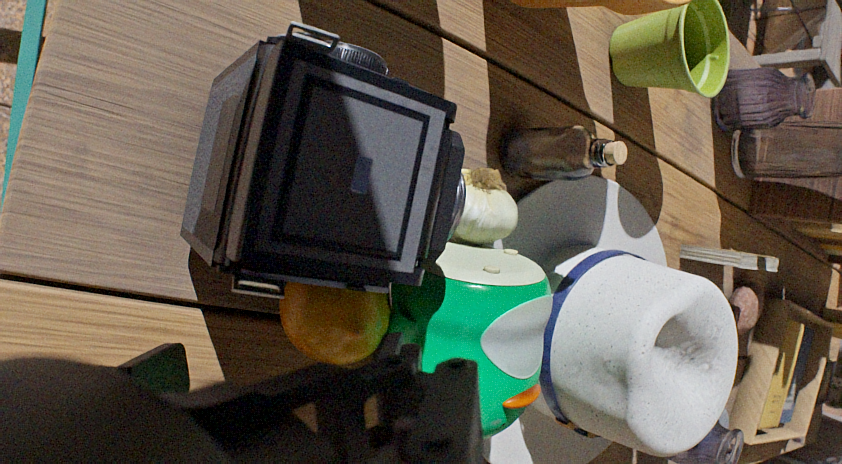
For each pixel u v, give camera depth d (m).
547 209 0.422
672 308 0.345
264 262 0.156
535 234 0.419
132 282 0.257
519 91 0.394
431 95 0.182
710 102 0.572
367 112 0.168
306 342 0.252
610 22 0.449
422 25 0.345
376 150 0.172
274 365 0.309
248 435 0.099
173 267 0.269
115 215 0.249
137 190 0.254
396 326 0.277
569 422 0.407
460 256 0.305
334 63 0.160
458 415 0.101
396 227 0.180
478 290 0.268
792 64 1.344
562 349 0.377
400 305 0.290
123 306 0.256
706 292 0.368
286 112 0.154
